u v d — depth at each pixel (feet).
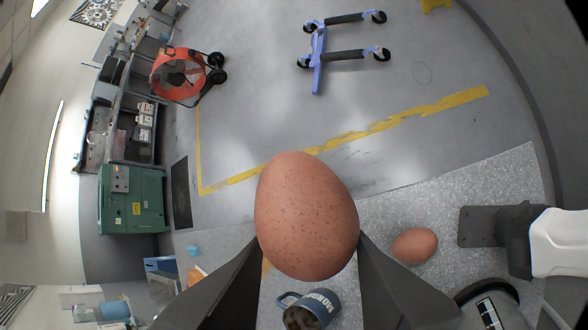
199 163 7.237
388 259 0.266
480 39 2.463
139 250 8.069
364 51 3.860
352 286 1.137
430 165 3.272
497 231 0.625
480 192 0.779
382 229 1.094
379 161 3.867
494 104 2.450
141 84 10.208
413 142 3.498
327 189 0.317
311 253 0.294
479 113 2.678
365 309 0.290
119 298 4.385
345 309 1.131
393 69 3.782
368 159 4.000
